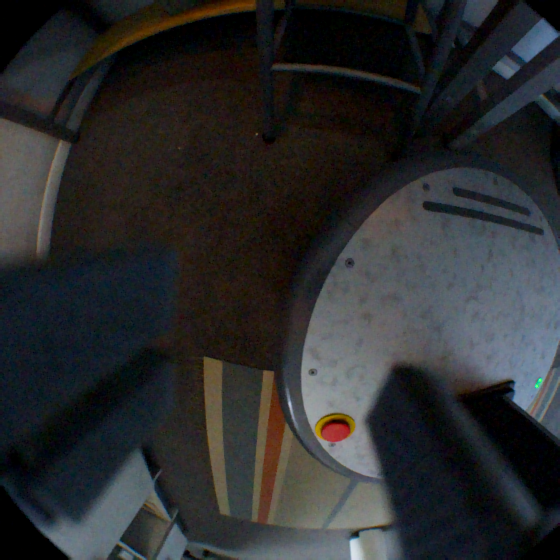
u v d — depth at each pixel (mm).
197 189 462
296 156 443
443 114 295
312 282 208
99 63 356
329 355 213
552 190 383
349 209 202
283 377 223
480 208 188
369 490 522
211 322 489
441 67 153
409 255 199
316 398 219
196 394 514
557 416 456
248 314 482
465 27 209
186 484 577
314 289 208
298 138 438
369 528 561
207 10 211
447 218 193
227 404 506
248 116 438
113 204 479
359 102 418
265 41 170
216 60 419
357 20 371
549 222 178
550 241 180
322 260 206
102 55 229
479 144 402
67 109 359
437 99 261
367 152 432
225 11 218
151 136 454
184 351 502
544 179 383
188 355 503
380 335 208
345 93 417
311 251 211
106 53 229
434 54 138
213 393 505
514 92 141
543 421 464
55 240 509
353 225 201
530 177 392
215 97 435
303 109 429
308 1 201
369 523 554
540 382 198
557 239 178
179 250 478
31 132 244
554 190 381
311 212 453
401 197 194
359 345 210
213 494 572
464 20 187
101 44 220
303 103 427
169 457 560
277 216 458
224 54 415
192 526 653
